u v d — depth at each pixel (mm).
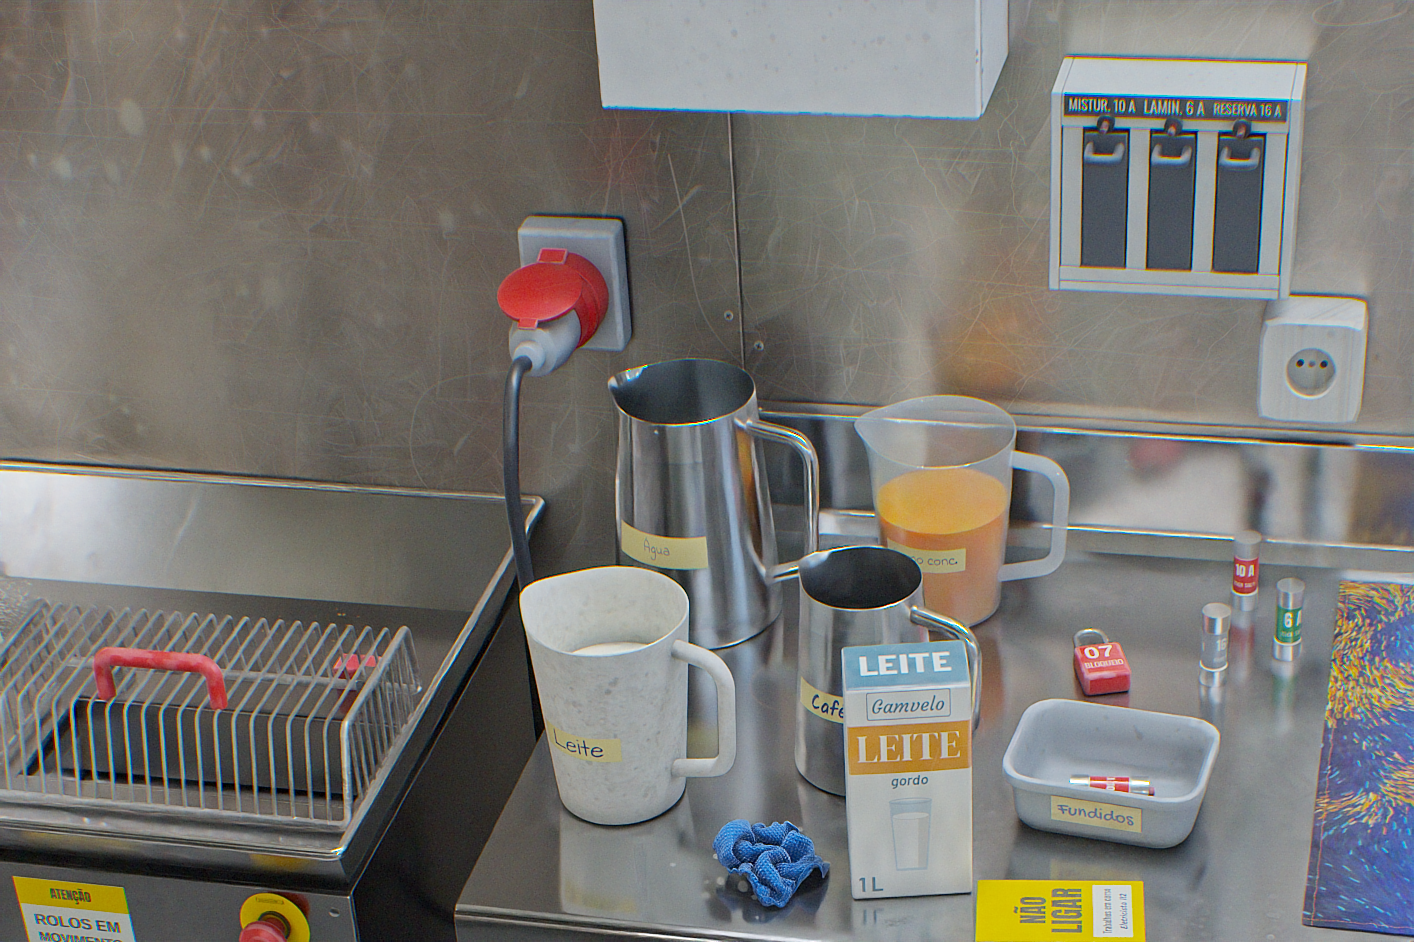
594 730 1961
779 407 2315
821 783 2033
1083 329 2223
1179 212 2068
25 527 2533
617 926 1924
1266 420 2230
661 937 1916
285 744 2317
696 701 2147
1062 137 2068
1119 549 2291
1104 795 1926
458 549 2438
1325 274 2150
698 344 2314
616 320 2281
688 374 2208
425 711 2161
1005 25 2082
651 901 1940
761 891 1919
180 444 2497
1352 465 2210
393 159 2286
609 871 1973
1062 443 2261
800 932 1901
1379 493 2218
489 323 2351
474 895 1959
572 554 2461
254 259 2371
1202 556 2275
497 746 2457
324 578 2463
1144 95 2026
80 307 2440
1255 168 2035
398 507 2456
